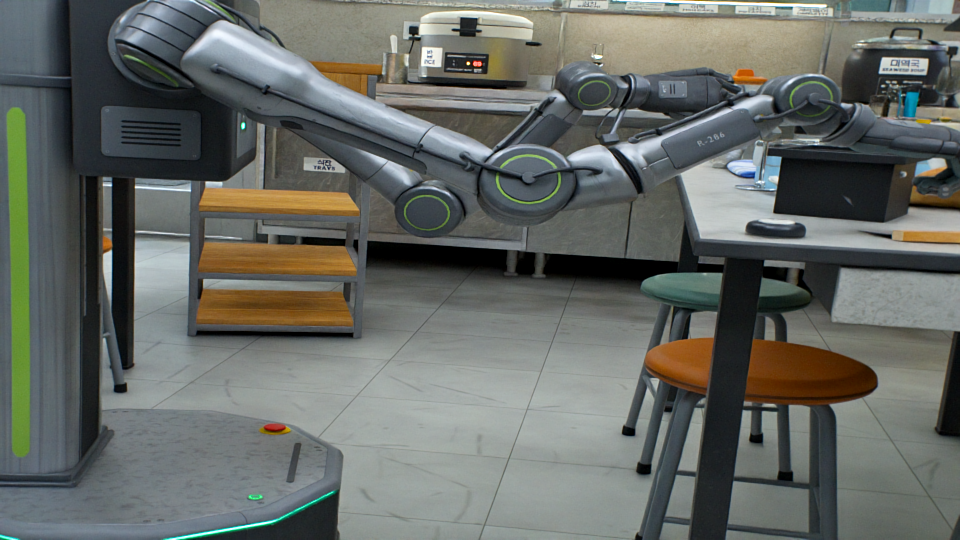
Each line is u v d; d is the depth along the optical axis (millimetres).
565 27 5109
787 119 1438
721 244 1459
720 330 1543
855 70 4684
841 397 1791
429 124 1415
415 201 1934
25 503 1659
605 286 4838
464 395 3113
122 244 3126
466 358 3513
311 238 5538
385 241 4965
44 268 1653
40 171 1619
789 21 5068
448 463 2572
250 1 1722
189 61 1391
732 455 1582
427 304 4289
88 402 1817
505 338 3803
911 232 1510
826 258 1448
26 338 1675
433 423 2855
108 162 1559
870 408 3194
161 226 5634
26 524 1589
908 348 3956
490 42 4726
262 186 4971
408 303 4291
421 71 4871
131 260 3153
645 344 3817
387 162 1944
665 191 4724
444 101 4457
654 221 4758
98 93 1536
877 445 2868
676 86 1896
